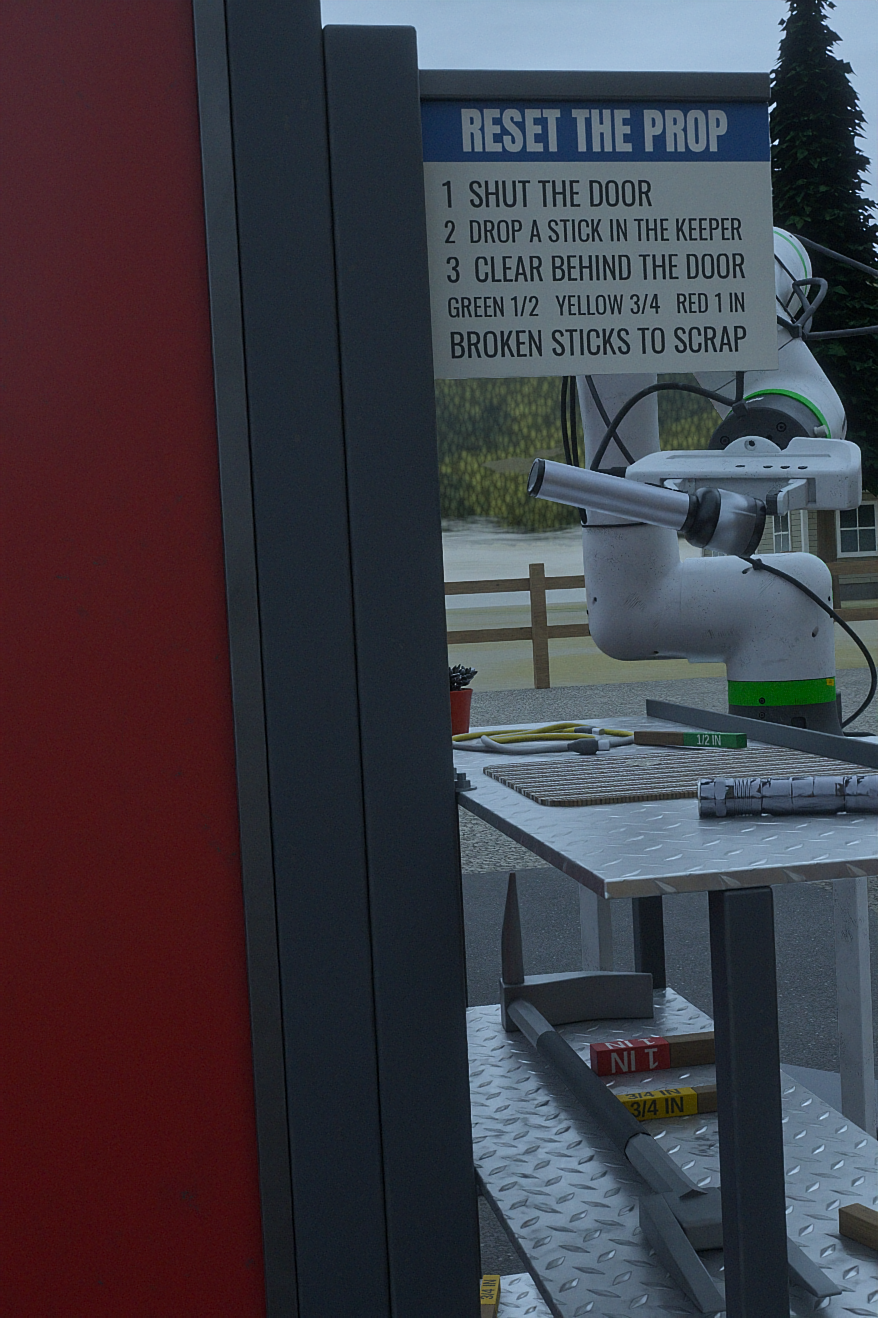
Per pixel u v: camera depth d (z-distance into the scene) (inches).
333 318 50.05
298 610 50.19
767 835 40.20
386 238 50.24
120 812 50.41
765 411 56.68
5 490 49.38
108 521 49.99
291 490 50.00
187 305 50.18
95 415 49.79
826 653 79.20
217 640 50.76
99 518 49.94
